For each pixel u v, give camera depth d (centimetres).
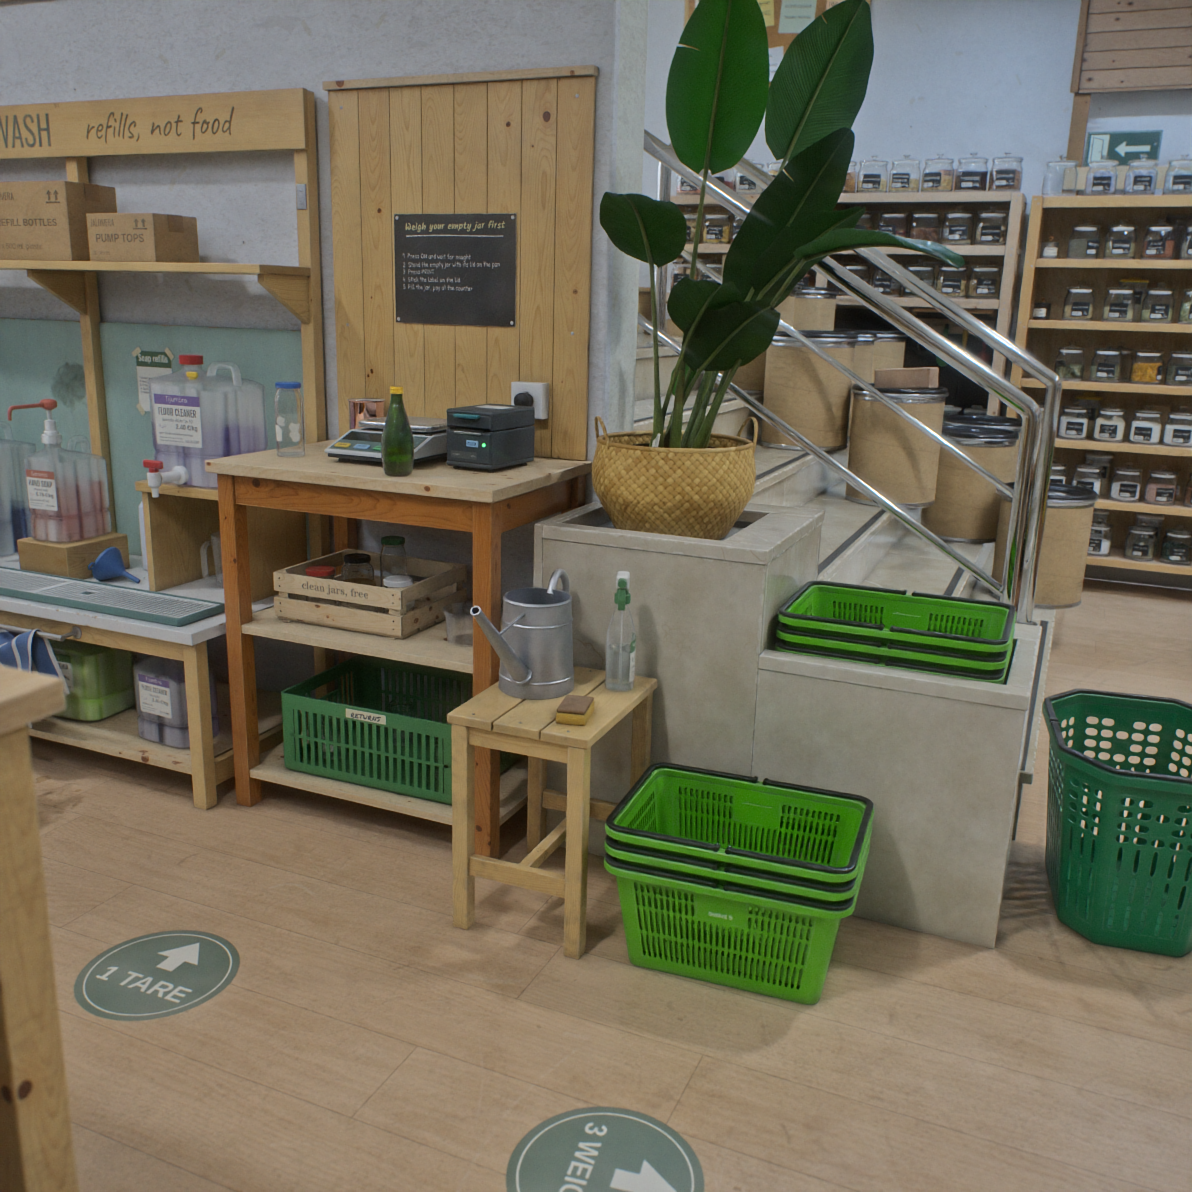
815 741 227.1
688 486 236.3
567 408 266.2
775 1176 162.2
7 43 312.4
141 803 274.5
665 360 411.9
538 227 258.9
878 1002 203.7
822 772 228.0
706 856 196.7
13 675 103.5
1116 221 496.8
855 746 223.9
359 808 275.1
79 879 238.4
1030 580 382.9
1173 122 482.5
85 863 245.1
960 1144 169.5
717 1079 182.3
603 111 248.2
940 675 218.1
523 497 243.8
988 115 510.6
